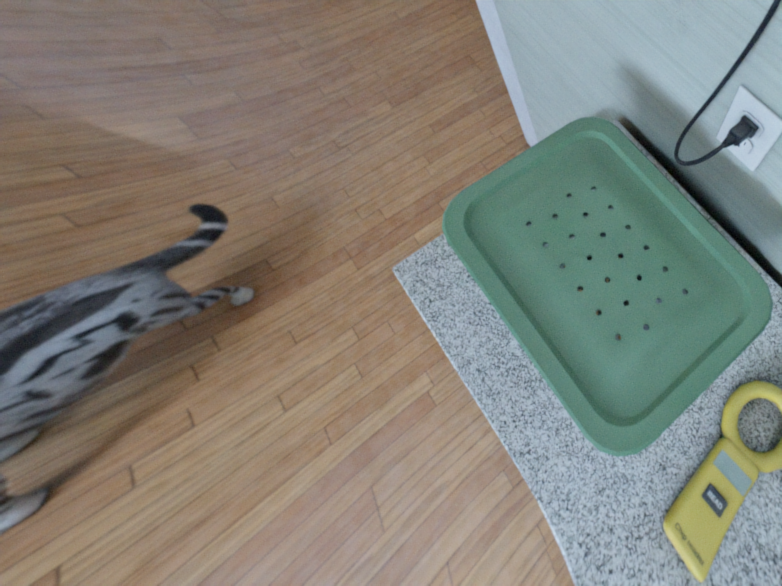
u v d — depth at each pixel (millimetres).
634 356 447
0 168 1629
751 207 621
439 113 1804
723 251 499
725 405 571
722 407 580
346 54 1911
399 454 1291
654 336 457
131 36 1859
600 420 419
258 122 1741
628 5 558
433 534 1228
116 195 1600
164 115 1730
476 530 1230
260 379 1370
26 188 1605
